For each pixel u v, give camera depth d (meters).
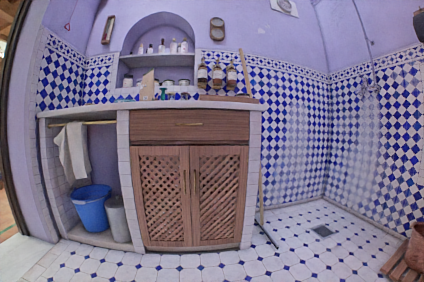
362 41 0.686
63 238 0.567
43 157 0.515
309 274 0.467
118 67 0.909
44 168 0.521
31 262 0.304
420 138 0.368
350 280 0.344
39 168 0.525
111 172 0.989
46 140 0.518
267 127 1.092
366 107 0.772
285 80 1.074
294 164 1.161
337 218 0.866
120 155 0.584
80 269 0.419
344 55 0.917
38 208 0.464
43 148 0.511
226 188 0.671
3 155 0.372
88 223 0.646
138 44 1.084
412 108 0.404
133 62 0.997
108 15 0.830
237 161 0.666
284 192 1.176
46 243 0.468
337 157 1.103
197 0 0.925
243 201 0.684
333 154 1.153
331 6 0.845
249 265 0.598
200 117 0.617
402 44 0.377
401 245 0.336
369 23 0.557
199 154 0.634
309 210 1.070
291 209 1.131
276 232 0.850
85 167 0.614
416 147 0.395
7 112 0.375
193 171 0.636
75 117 0.658
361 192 0.812
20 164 0.425
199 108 0.618
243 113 0.639
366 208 0.738
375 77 0.611
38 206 0.463
